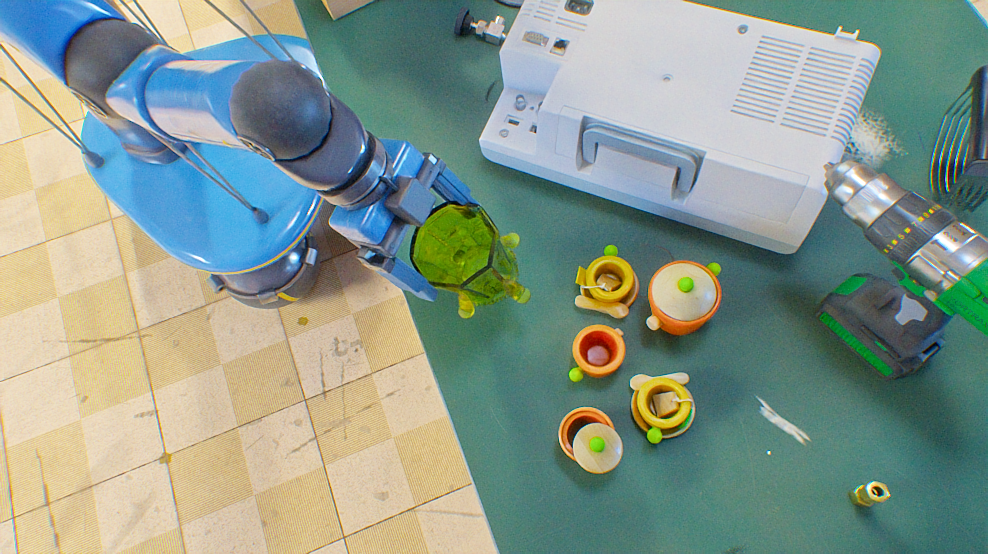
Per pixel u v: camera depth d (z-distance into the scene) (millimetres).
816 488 832
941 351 870
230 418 1758
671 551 823
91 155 1669
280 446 1724
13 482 1757
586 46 890
